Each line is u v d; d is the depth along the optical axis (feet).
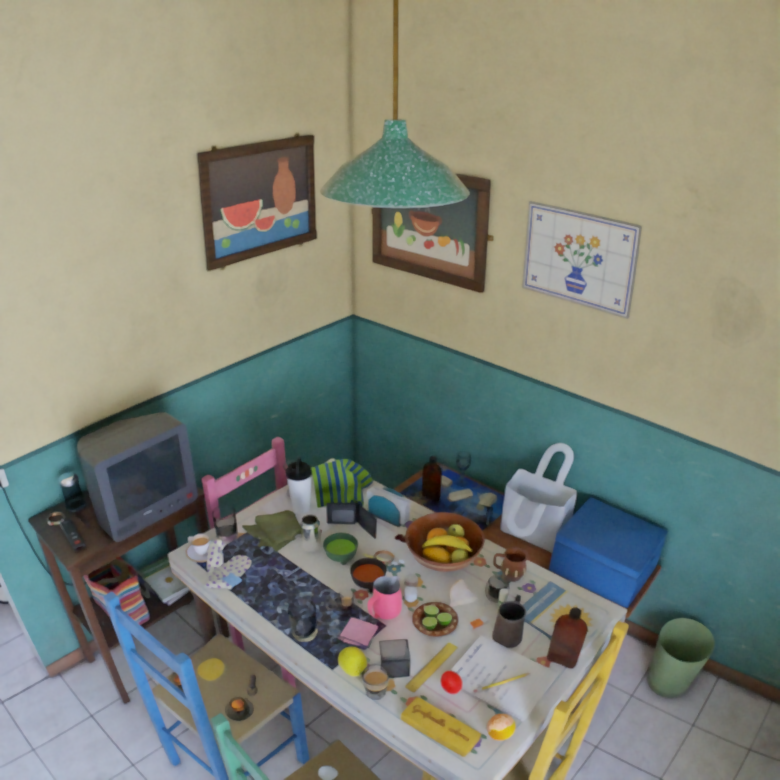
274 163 8.545
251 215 8.559
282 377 10.032
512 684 5.582
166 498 7.413
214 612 9.601
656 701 7.931
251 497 10.342
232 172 8.095
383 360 10.680
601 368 8.052
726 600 7.783
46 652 8.078
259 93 7.997
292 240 9.197
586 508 8.482
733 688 7.900
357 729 7.831
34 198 6.285
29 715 7.545
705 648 7.908
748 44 5.308
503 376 9.160
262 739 7.650
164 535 9.192
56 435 7.399
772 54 5.159
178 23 6.765
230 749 4.733
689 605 8.231
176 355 8.420
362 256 10.172
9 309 6.476
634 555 7.636
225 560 7.078
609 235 7.324
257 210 8.605
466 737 5.025
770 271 6.146
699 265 6.710
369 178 4.460
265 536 7.369
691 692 7.976
